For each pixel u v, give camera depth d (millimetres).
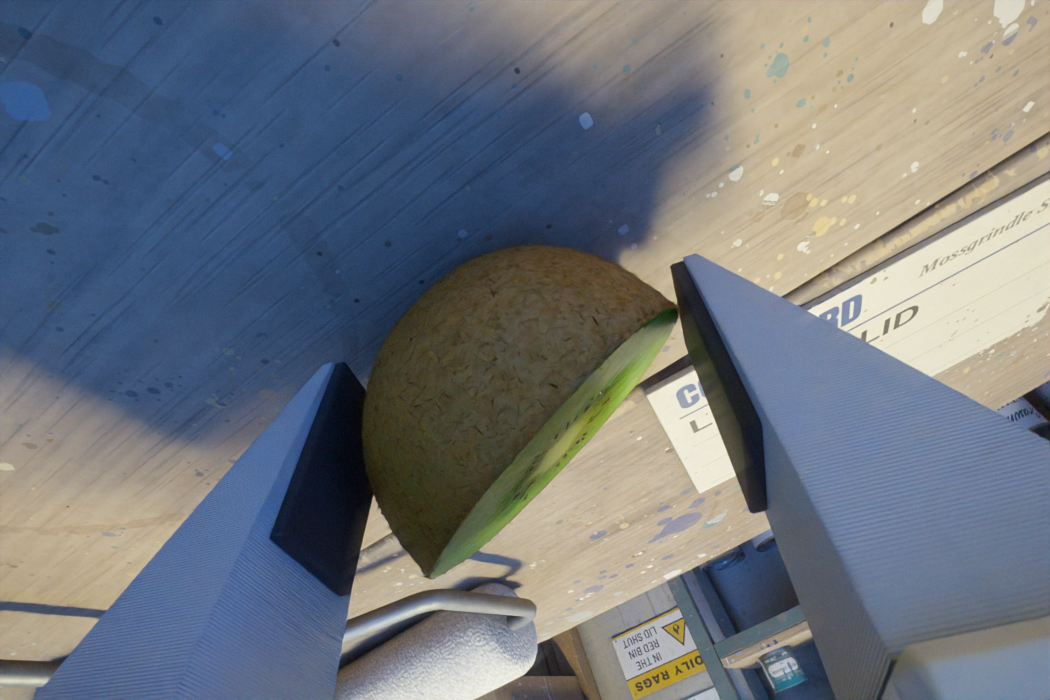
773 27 73
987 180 113
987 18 81
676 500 192
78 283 70
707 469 174
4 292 68
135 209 66
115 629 54
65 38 51
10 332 72
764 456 54
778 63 77
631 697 1551
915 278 126
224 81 58
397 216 78
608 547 208
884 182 103
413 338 67
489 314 62
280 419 76
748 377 52
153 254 71
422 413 62
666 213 92
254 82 60
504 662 175
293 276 80
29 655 142
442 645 182
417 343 66
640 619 1637
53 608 128
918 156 100
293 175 69
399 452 64
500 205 82
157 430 94
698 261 72
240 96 60
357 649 213
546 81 70
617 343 58
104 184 62
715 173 89
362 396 87
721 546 255
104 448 94
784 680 1118
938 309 141
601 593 254
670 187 89
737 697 1081
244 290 79
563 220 87
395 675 189
